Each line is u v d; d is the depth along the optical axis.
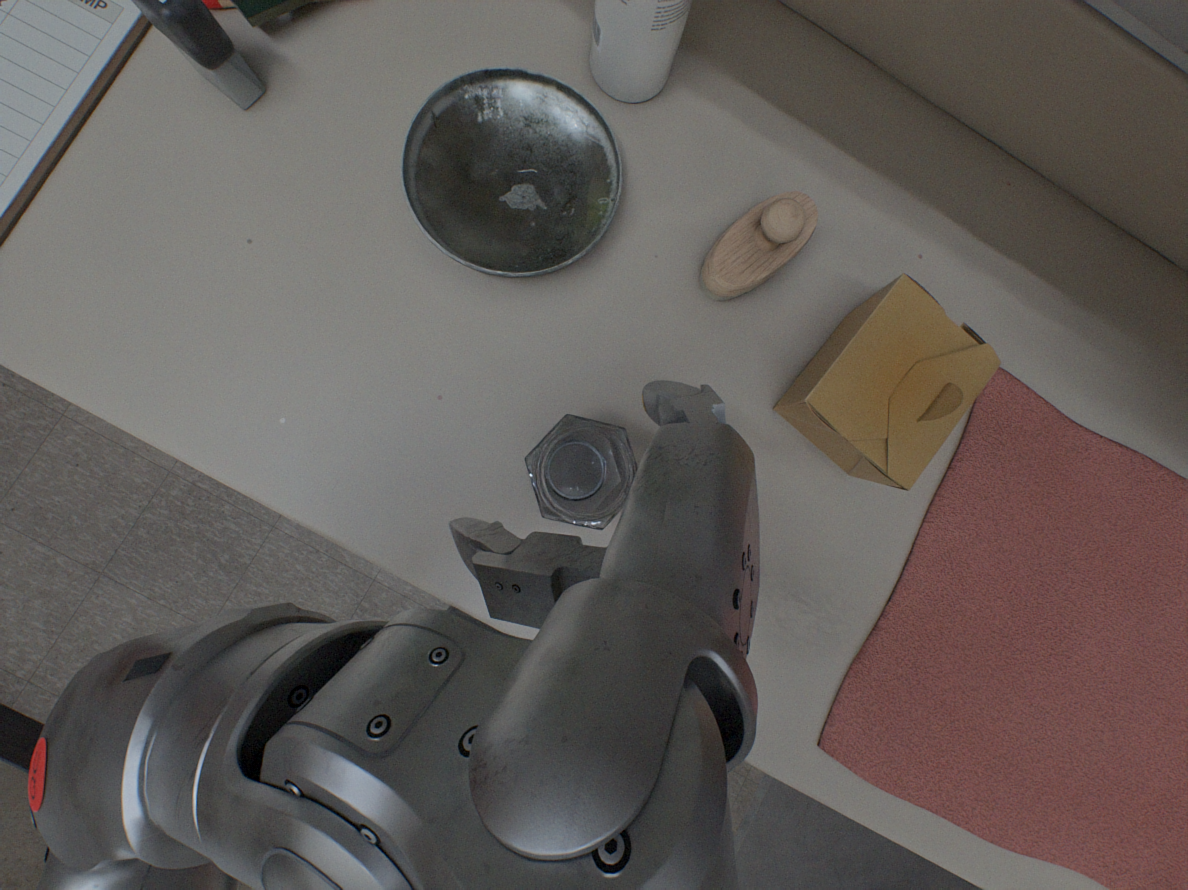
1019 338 0.411
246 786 0.092
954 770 0.375
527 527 0.353
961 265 0.409
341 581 1.184
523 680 0.088
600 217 0.355
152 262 0.335
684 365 0.375
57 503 1.124
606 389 0.367
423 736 0.085
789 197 0.355
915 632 0.378
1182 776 0.398
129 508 1.140
